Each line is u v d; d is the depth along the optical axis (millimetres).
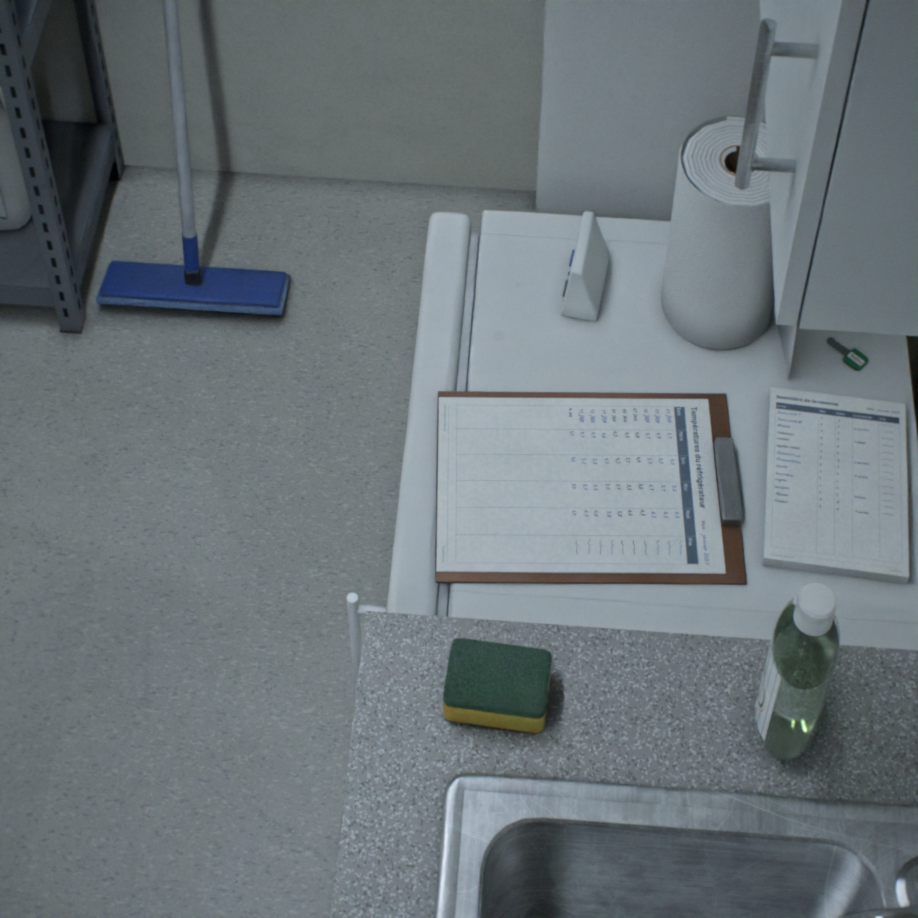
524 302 1934
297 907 2431
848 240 1275
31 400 2951
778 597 1712
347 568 2761
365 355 3018
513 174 3231
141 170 3276
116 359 3006
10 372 2986
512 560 1728
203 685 2635
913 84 1165
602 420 1832
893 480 1782
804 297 1324
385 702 1569
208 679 2641
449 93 3099
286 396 2963
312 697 2625
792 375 1877
